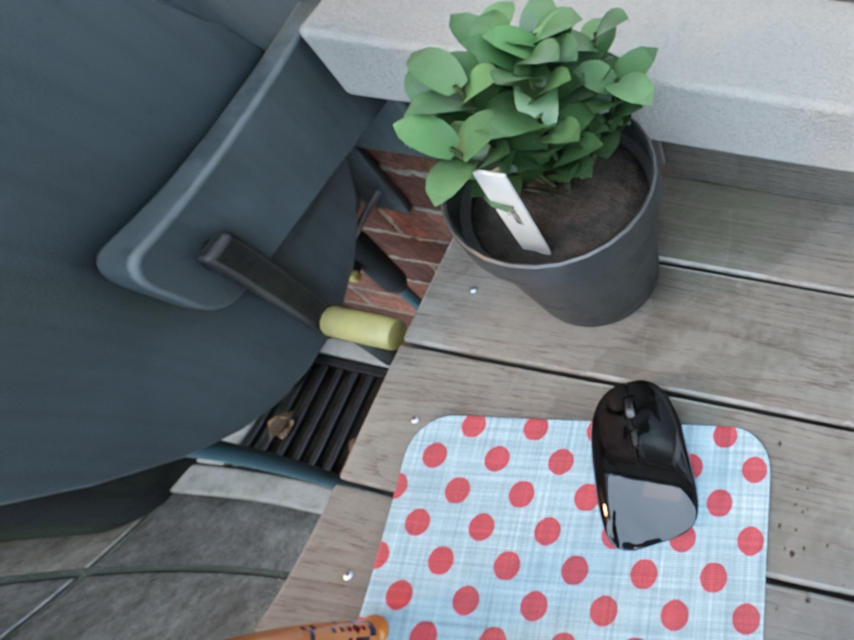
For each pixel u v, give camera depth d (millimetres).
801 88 403
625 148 423
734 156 488
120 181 384
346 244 548
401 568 387
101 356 393
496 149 321
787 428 431
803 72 409
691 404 438
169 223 385
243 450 513
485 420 431
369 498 408
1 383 372
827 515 405
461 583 384
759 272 487
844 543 398
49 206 367
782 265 490
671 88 409
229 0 469
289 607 379
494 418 431
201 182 396
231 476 1190
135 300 398
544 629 373
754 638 372
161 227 382
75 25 369
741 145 444
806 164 449
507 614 376
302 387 1278
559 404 438
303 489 1178
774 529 401
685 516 388
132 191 388
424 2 440
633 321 467
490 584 384
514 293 477
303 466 578
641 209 368
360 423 1292
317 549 393
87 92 372
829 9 436
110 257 375
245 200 422
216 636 1131
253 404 479
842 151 429
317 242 514
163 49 393
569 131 308
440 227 767
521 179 343
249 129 417
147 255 379
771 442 426
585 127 349
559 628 373
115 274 377
